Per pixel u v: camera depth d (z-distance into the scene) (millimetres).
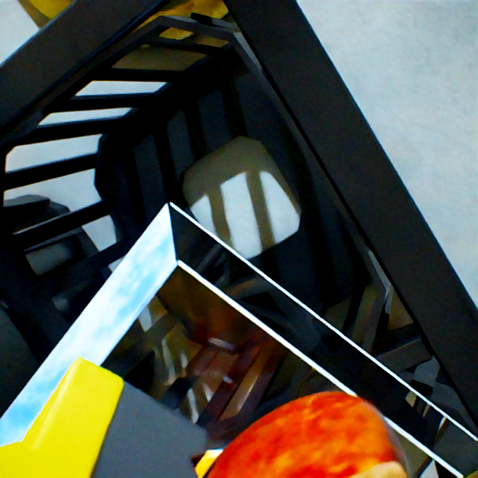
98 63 211
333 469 55
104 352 83
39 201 298
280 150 263
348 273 267
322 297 273
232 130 267
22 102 222
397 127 250
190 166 279
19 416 85
